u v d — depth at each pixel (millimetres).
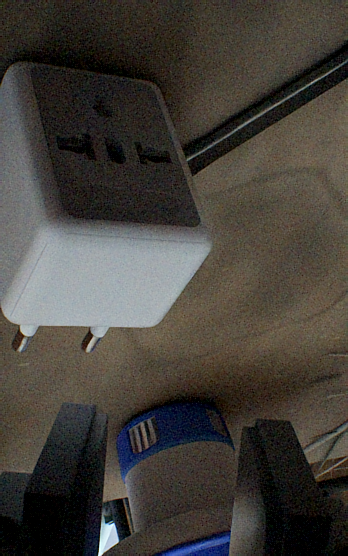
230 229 296
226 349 363
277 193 286
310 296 346
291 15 226
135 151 205
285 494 105
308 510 101
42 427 376
